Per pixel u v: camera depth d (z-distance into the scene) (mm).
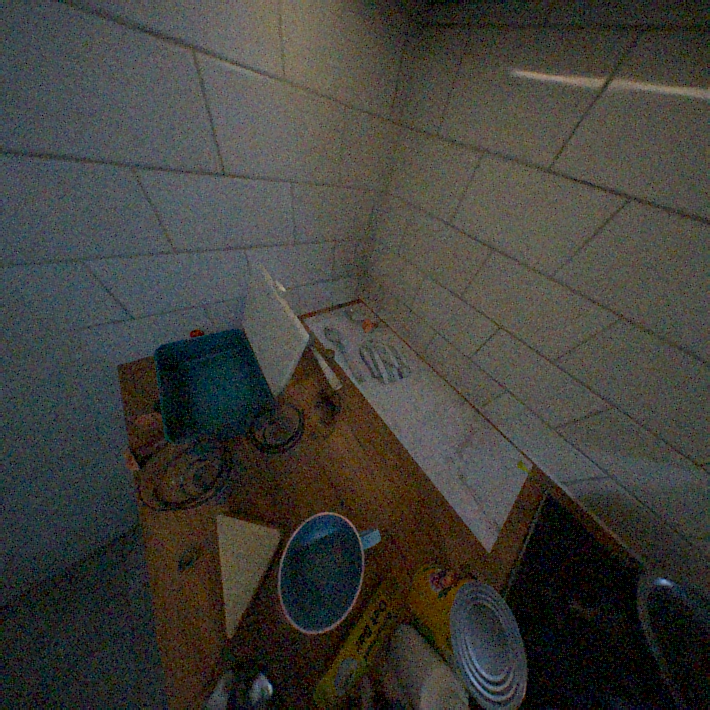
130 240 271
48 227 226
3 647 629
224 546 226
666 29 178
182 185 265
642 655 213
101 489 573
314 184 356
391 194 443
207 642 209
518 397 401
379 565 274
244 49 223
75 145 203
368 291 632
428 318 495
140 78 200
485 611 196
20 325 270
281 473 316
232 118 251
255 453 326
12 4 152
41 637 652
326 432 371
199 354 396
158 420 305
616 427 305
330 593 234
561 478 398
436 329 489
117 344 345
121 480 597
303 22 234
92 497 574
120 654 662
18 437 359
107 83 192
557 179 257
